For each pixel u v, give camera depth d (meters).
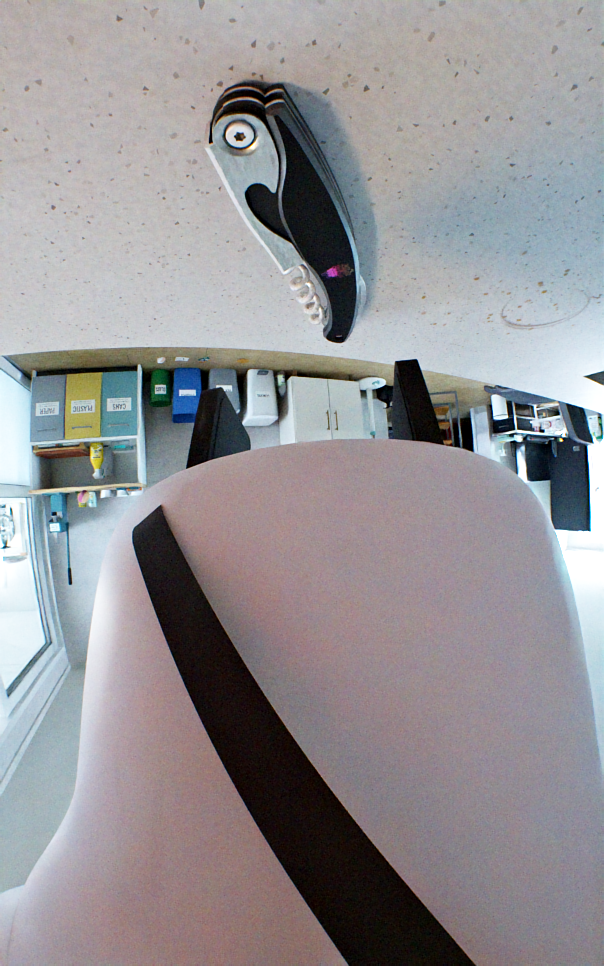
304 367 2.483
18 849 0.666
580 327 0.141
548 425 3.194
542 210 0.069
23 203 0.056
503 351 0.188
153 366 2.146
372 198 0.075
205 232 0.086
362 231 0.090
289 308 0.141
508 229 0.081
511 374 0.234
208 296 0.124
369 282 0.121
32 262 0.079
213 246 0.093
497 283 0.114
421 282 0.119
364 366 2.511
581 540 4.427
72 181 0.055
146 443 2.444
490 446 3.849
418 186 0.069
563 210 0.067
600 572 3.290
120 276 0.100
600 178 0.052
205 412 0.058
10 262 0.075
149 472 2.453
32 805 0.880
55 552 2.169
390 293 0.129
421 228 0.087
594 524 3.824
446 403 3.754
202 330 0.154
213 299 0.127
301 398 2.482
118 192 0.063
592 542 4.236
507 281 0.112
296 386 2.469
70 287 0.098
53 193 0.056
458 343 0.181
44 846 0.713
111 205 0.067
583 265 0.091
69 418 1.885
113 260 0.090
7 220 0.059
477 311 0.140
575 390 0.266
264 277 0.115
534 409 3.368
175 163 0.058
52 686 1.772
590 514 3.770
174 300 0.123
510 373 0.231
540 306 0.127
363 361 2.401
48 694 1.681
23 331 0.118
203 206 0.075
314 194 0.063
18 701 1.341
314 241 0.081
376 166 0.063
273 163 0.053
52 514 2.042
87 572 2.258
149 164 0.057
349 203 0.078
